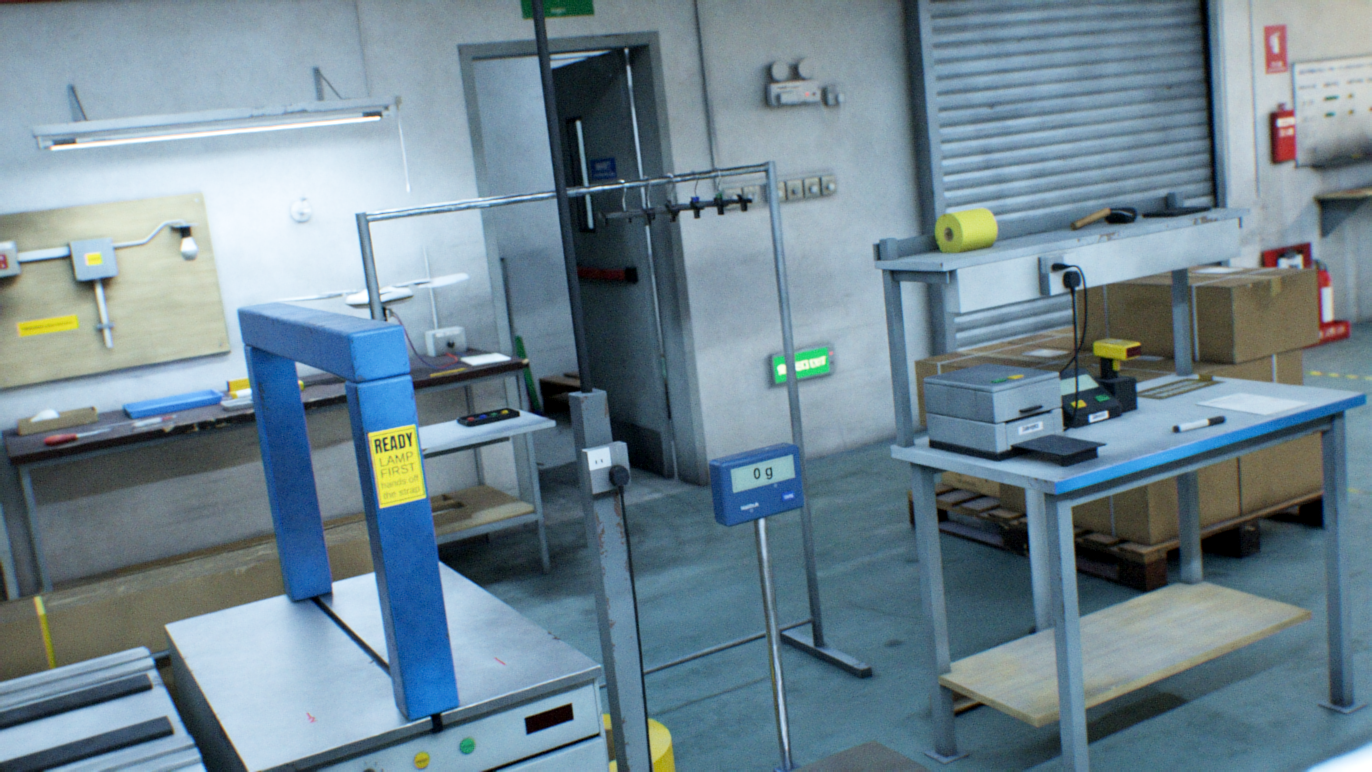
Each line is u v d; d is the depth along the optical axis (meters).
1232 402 3.266
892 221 6.719
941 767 3.296
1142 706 3.499
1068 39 7.110
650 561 5.253
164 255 5.084
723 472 3.060
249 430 5.313
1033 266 3.082
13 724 2.386
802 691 3.847
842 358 6.651
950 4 6.728
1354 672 3.552
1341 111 8.254
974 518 5.318
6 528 4.930
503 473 5.846
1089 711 3.506
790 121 6.379
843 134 6.530
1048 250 3.099
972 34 6.812
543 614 4.776
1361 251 8.489
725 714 3.752
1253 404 3.220
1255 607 3.491
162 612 2.997
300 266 5.349
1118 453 2.928
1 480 4.907
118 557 5.124
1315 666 3.616
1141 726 3.388
